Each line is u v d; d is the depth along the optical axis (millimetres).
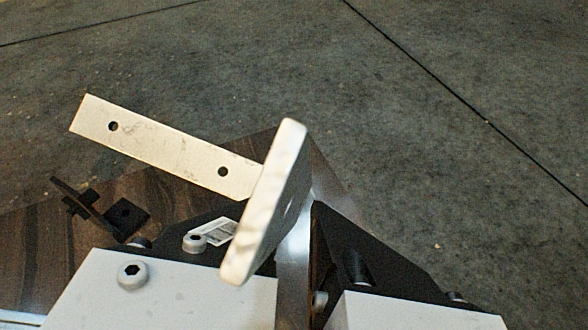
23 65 1981
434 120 1485
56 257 332
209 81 1771
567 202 1183
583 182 1232
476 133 1420
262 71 1801
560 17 1978
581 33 1858
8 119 1663
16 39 2193
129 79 1825
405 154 1368
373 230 1156
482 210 1182
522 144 1366
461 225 1149
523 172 1276
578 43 1798
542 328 933
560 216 1149
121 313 65
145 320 65
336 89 1665
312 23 2103
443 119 1486
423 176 1292
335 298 87
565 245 1082
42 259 331
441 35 1927
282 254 320
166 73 1841
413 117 1505
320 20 2121
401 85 1656
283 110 1587
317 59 1844
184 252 84
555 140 1370
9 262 331
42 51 2074
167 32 2136
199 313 68
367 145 1412
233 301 72
